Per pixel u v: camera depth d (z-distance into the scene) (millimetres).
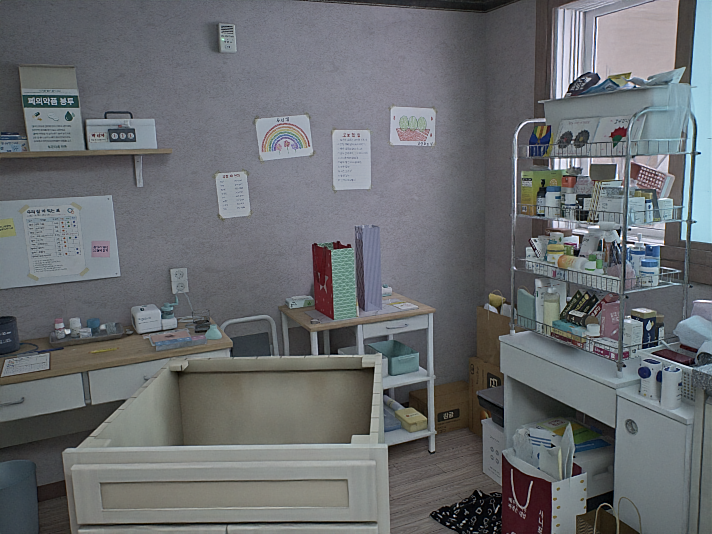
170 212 2836
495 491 2724
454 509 2521
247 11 2849
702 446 1781
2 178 2547
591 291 2296
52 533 2551
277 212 3045
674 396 1839
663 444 1869
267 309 3097
